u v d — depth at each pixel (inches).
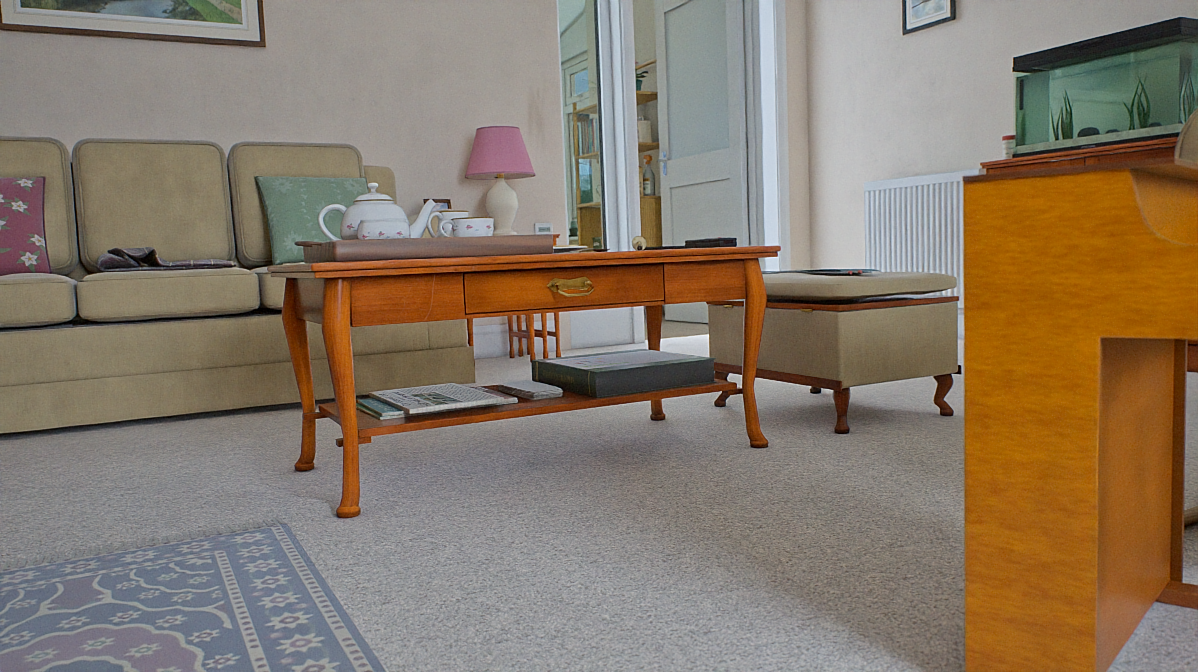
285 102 143.78
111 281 101.49
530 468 75.25
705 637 41.01
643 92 232.33
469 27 157.23
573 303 70.48
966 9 156.14
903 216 167.43
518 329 160.60
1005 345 32.55
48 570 53.33
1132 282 29.67
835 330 82.93
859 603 44.18
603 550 53.64
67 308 99.80
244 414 109.18
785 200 191.26
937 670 36.96
